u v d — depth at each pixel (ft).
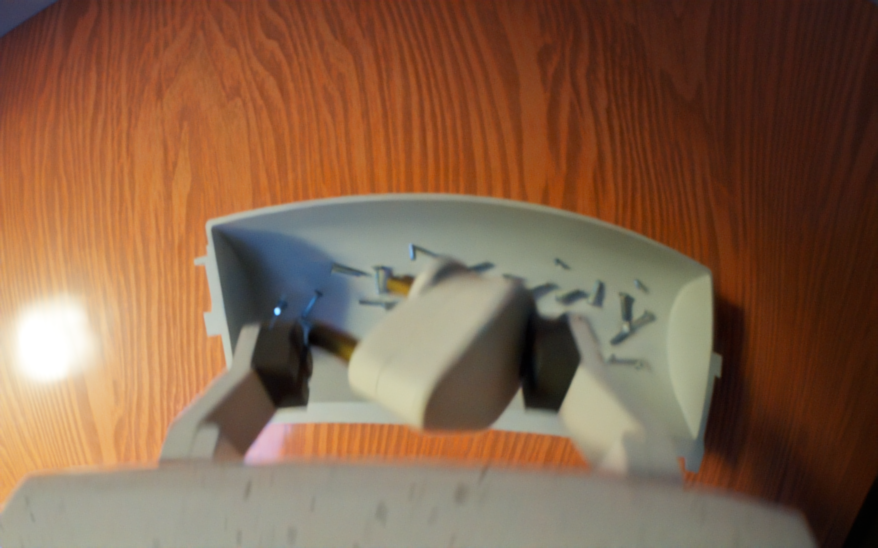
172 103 0.532
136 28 0.319
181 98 0.519
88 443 1.269
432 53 0.274
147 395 1.085
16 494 0.282
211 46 0.384
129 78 0.474
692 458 0.479
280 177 0.627
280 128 0.544
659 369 0.518
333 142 0.540
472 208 0.444
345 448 0.991
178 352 0.974
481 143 0.426
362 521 0.170
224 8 0.261
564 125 0.278
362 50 0.329
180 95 0.512
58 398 1.193
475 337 0.189
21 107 0.526
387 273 0.685
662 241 0.337
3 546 0.268
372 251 0.646
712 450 0.542
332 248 0.661
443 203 0.452
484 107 0.350
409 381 0.211
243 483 0.201
